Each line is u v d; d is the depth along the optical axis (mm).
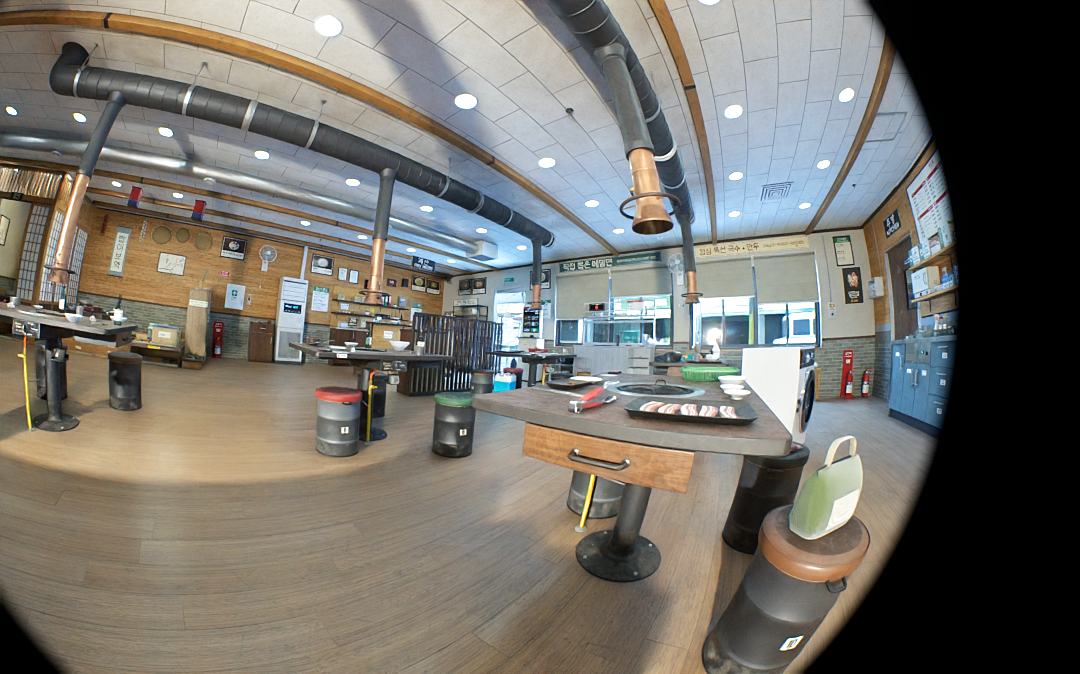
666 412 522
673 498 1145
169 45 1194
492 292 7995
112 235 3975
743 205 2598
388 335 5768
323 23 1365
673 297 4536
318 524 1060
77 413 1146
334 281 7302
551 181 3261
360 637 495
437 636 525
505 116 2273
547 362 3785
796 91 819
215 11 1068
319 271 7054
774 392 1307
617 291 5384
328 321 7153
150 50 1159
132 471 926
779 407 1229
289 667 331
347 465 1754
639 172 985
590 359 5151
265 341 5818
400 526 1142
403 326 5964
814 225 2108
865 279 1458
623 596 581
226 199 3939
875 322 1240
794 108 960
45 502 363
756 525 529
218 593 503
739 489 699
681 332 4309
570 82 1744
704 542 701
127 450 1082
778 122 1191
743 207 2637
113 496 680
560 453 600
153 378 2685
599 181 3058
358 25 1413
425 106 2243
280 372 4942
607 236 4710
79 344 2525
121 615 223
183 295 5040
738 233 3376
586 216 4066
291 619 506
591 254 5830
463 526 1168
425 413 3342
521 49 1537
